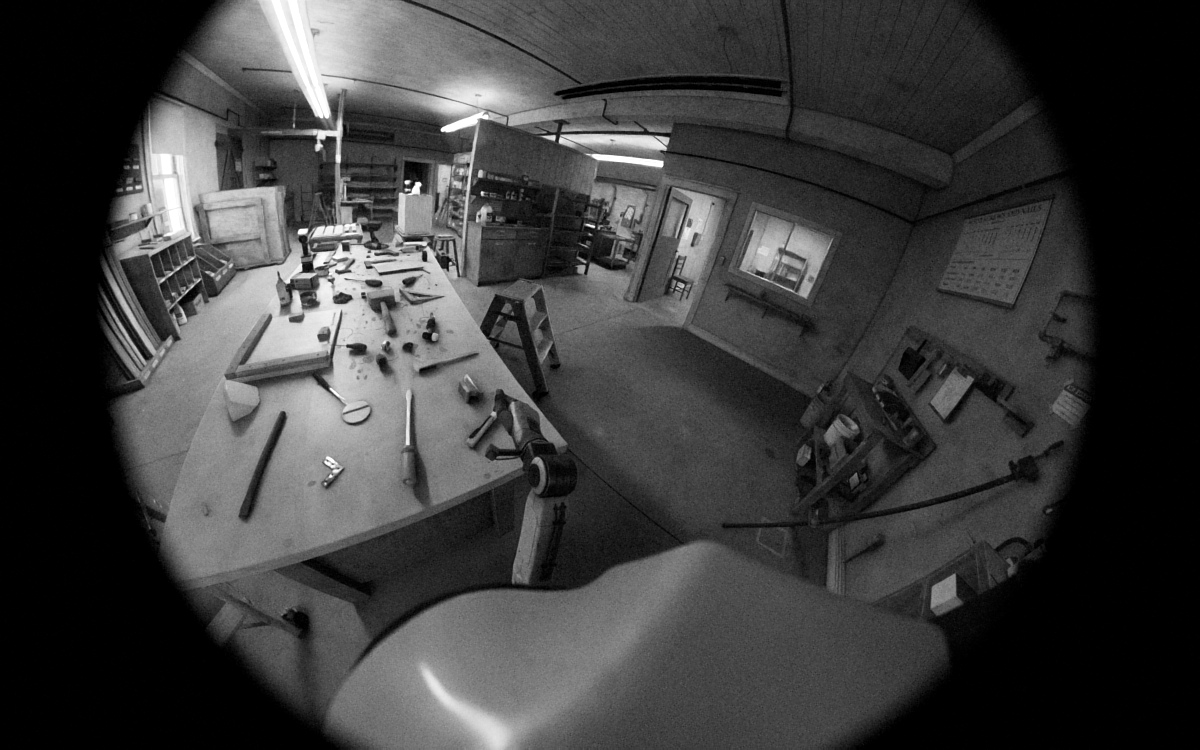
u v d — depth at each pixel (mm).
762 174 2698
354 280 1103
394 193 6987
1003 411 374
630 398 2167
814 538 1109
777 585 51
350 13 965
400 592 592
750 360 3302
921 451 777
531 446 429
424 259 1603
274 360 468
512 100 3764
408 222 3744
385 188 6668
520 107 4127
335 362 617
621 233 8719
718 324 3545
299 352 563
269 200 2037
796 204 2533
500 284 3793
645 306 4417
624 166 8024
